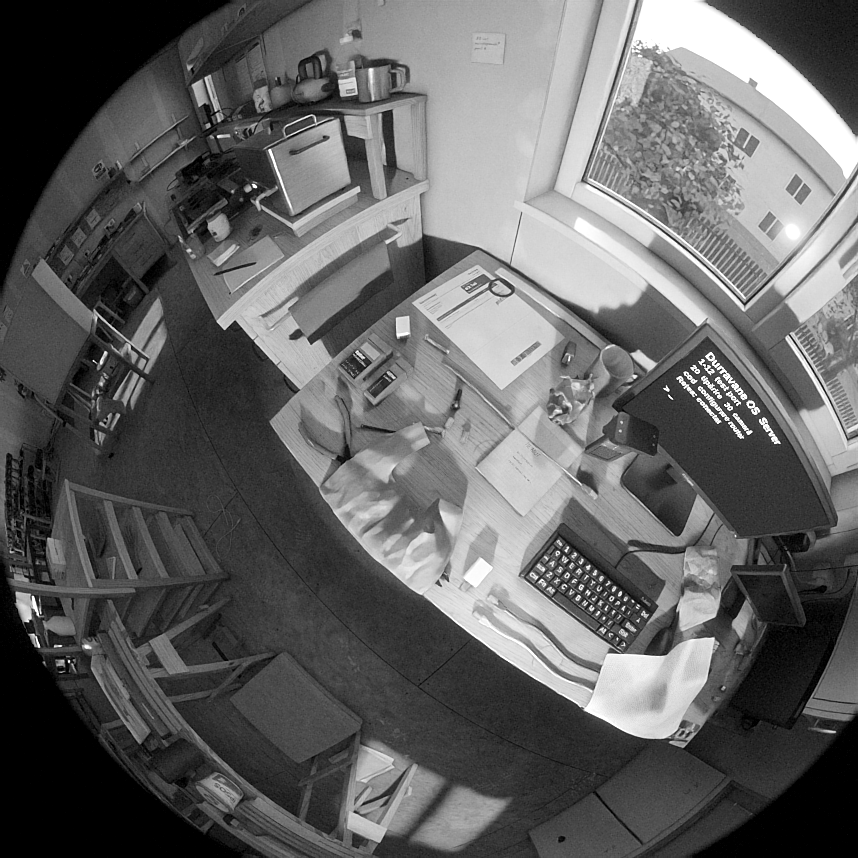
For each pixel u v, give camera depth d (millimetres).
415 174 621
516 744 882
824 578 347
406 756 830
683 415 395
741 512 397
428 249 909
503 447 568
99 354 1418
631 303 552
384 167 663
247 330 580
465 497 540
